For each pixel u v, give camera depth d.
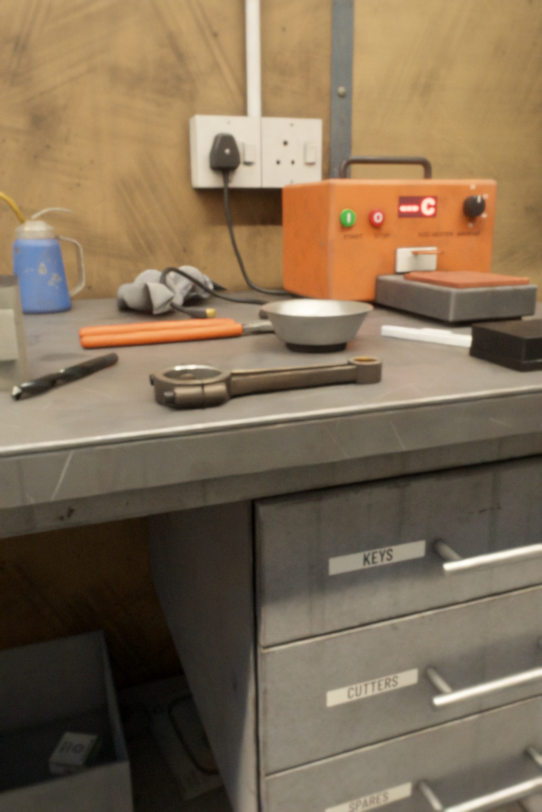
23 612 1.177
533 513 0.613
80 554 1.184
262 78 1.075
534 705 0.683
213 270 1.130
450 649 0.623
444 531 0.583
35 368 0.602
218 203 1.103
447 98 1.189
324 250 0.899
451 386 0.525
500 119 1.234
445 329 0.769
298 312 0.712
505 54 1.204
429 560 0.586
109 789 0.876
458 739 0.659
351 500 0.542
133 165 1.044
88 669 1.150
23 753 1.089
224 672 0.679
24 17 0.945
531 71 1.230
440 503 0.573
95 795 0.871
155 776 1.058
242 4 1.036
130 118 1.025
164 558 0.988
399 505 0.559
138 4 0.988
